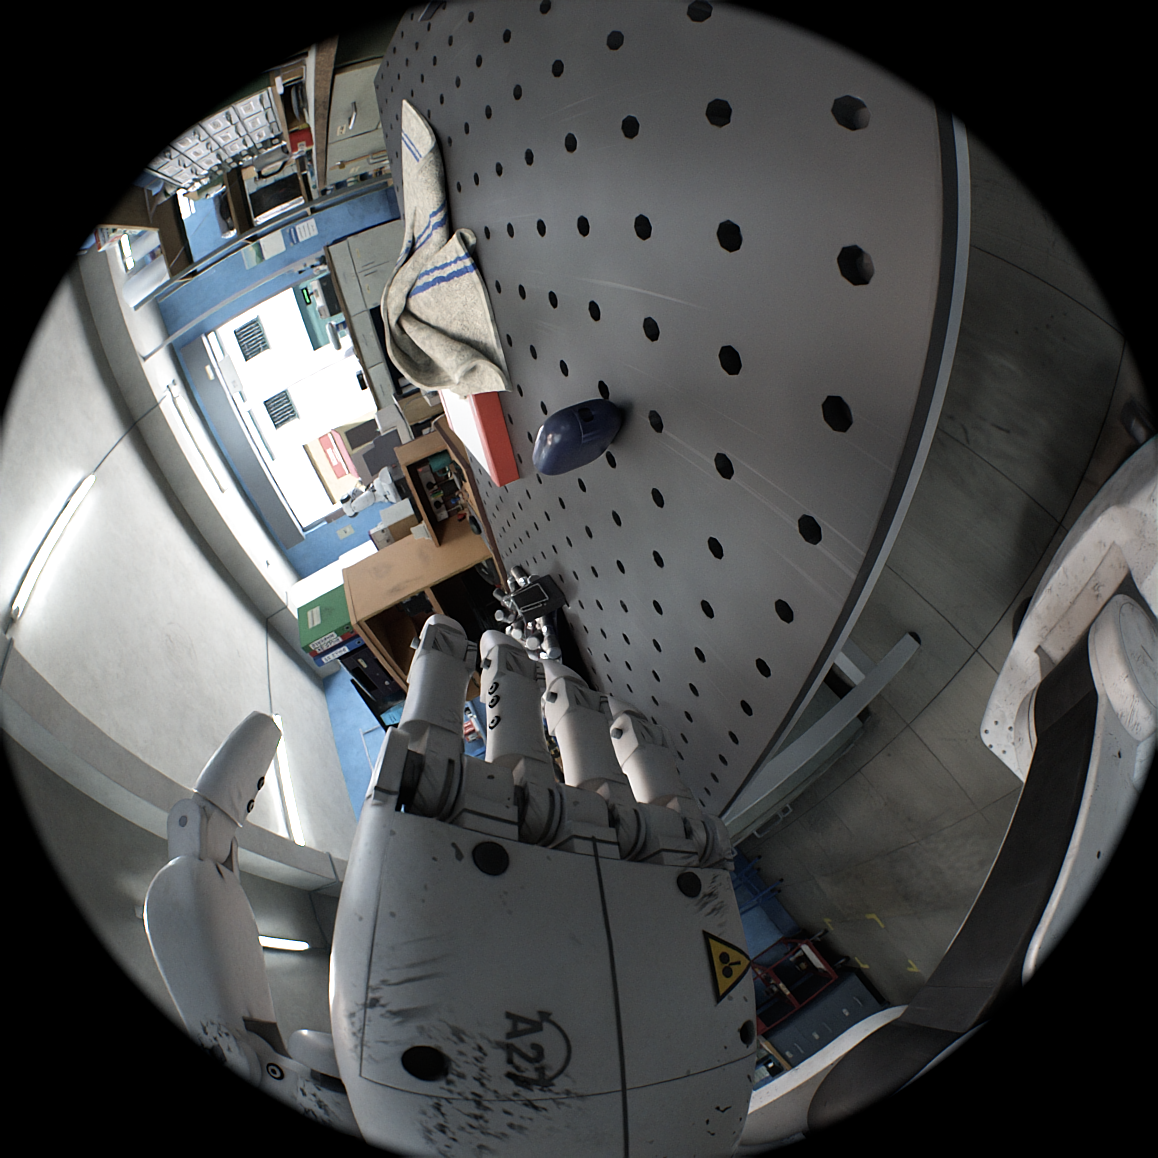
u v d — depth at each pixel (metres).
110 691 1.245
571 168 0.154
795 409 0.137
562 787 0.083
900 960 1.278
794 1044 1.411
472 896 0.052
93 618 1.266
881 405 0.104
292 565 5.309
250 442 3.985
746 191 0.096
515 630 0.785
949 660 0.847
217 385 3.326
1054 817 0.158
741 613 0.231
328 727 4.139
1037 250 0.242
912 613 0.929
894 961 1.332
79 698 0.980
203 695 2.170
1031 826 0.186
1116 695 0.154
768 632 0.215
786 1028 1.532
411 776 0.069
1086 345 0.254
